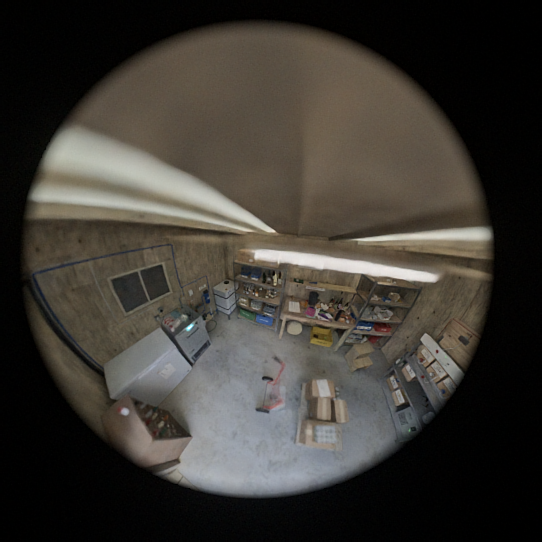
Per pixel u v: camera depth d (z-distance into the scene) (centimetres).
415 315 71.1
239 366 135.5
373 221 46.5
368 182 19.3
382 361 92.2
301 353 156.6
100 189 12.6
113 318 60.9
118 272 71.4
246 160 22.0
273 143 16.0
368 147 9.9
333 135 7.4
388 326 120.8
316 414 48.2
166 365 77.9
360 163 14.5
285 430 46.4
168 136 11.1
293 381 109.1
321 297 194.1
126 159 13.1
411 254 96.5
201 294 205.8
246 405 77.9
